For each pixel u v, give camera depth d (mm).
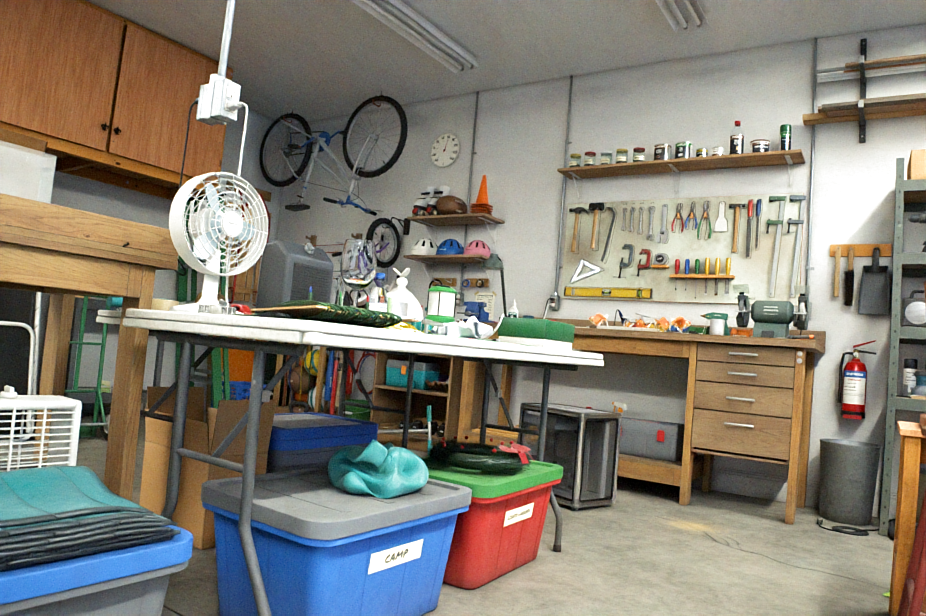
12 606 903
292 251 1847
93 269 1634
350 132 5420
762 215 3910
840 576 2329
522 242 4827
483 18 4007
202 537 2073
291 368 5823
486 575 1996
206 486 1565
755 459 3265
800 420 3165
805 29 3749
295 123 6311
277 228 6332
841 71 3634
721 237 4032
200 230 1654
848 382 3473
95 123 4183
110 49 4238
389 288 5246
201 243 1586
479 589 1956
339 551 1421
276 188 6313
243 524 1346
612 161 4500
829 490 3289
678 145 4084
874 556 2631
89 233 1603
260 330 1296
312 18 4178
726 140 4088
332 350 5224
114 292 1683
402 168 5534
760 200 3903
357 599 1496
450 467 2180
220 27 4391
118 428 1741
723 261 4011
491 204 5009
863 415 3434
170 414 2202
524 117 4923
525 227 4826
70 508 1059
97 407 3840
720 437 3352
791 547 2700
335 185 5953
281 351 1330
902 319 3172
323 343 1249
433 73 4894
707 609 1923
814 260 3744
